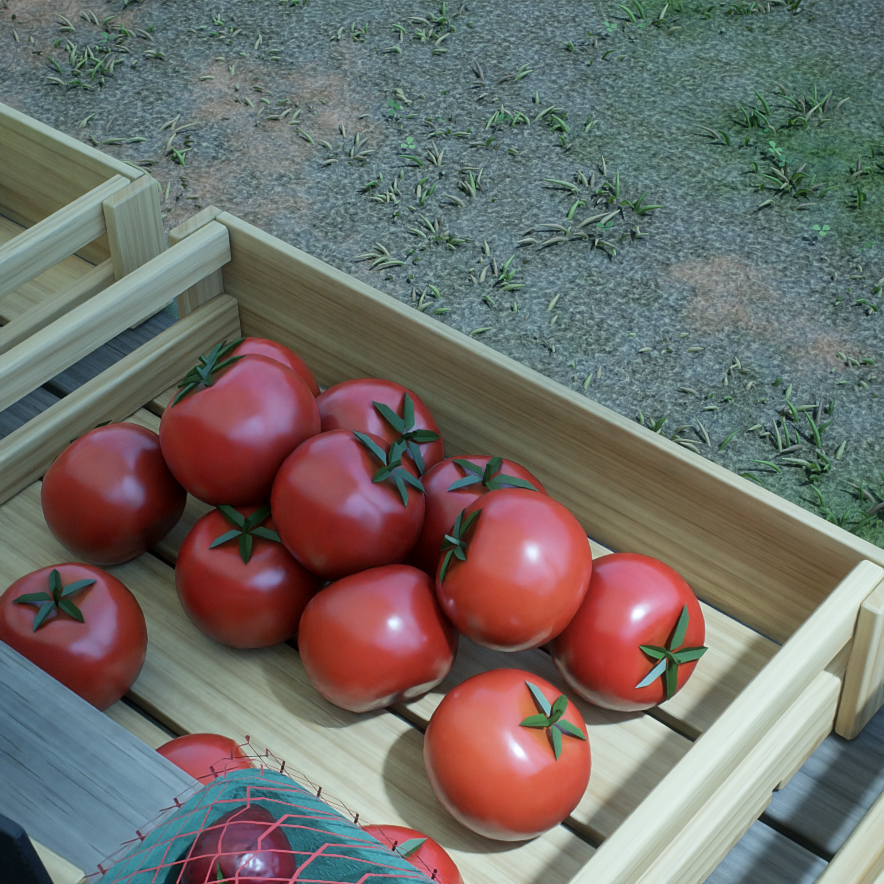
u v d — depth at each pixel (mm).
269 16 2463
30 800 523
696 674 802
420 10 2470
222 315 958
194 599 790
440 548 794
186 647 818
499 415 867
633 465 820
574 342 1935
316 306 920
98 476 813
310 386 873
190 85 2333
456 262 2043
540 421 848
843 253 2047
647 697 759
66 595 772
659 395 1869
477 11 2466
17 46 2412
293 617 793
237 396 787
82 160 987
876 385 1876
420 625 749
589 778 723
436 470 816
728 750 679
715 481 789
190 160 2204
